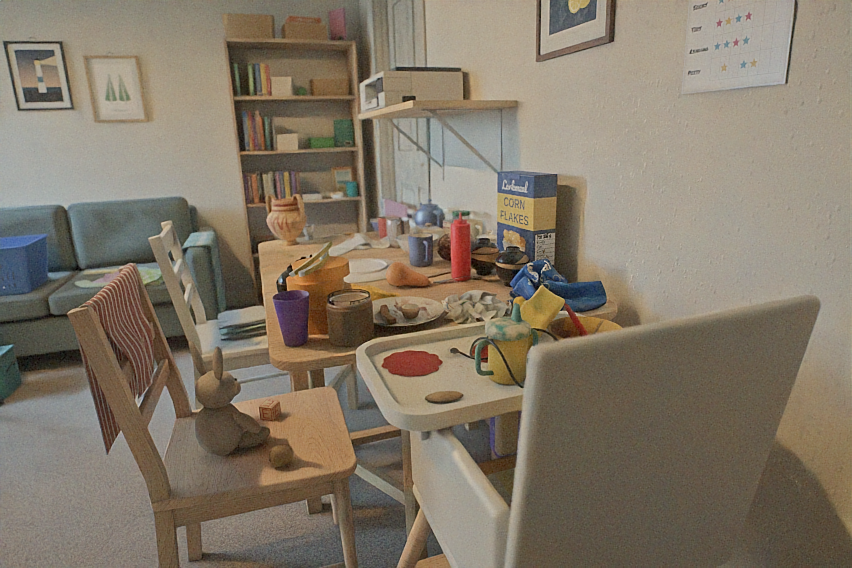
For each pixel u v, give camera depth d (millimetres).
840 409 784
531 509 495
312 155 3600
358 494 1692
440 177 2366
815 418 824
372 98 2011
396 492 1371
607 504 537
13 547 1483
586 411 469
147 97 3205
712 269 988
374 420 2140
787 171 823
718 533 652
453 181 2219
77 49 3021
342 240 2087
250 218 3565
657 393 496
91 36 3029
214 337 1871
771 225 861
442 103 1541
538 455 468
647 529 585
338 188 3621
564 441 474
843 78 726
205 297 2806
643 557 606
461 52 1982
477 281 1435
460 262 1428
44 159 3101
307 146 3574
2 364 2380
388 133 3332
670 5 1005
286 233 1983
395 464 1844
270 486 1057
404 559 931
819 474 827
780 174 835
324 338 1055
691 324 482
